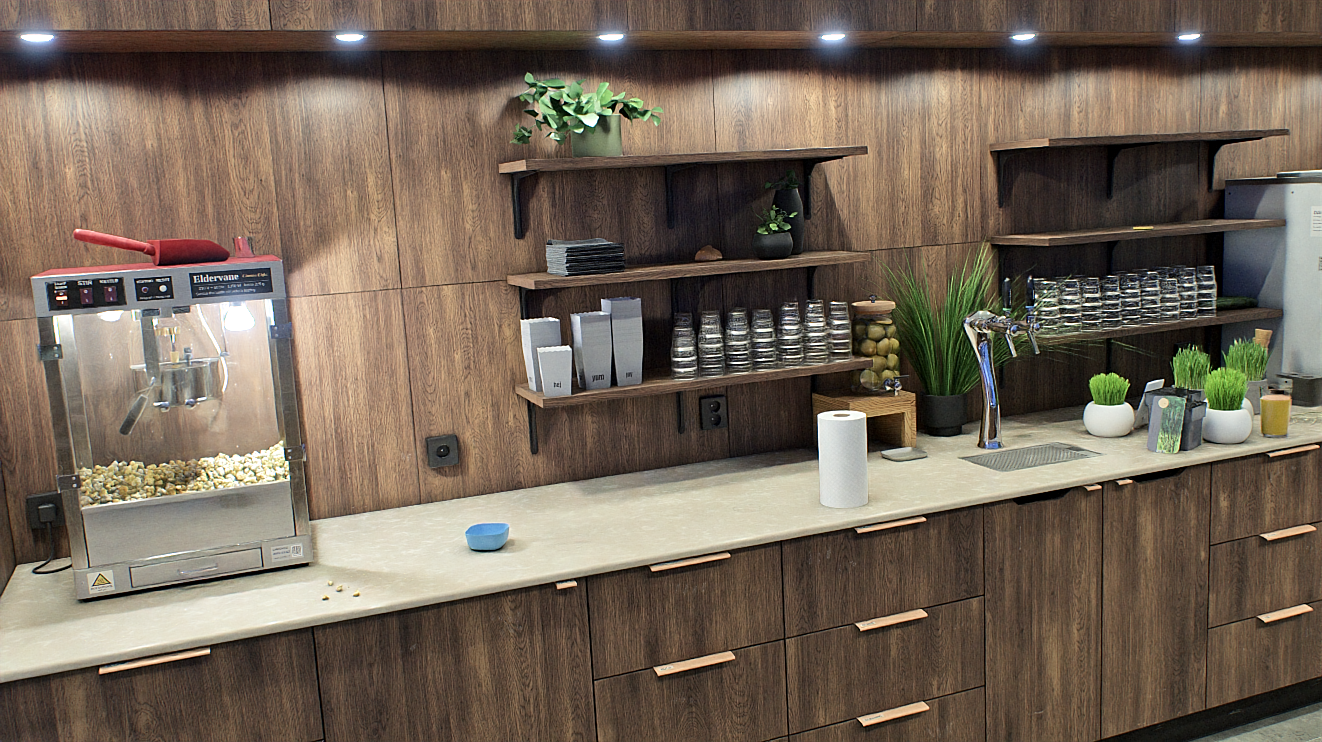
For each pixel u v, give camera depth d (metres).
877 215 3.622
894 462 3.367
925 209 3.687
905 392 3.506
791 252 3.372
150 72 2.791
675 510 2.988
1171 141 3.801
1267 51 4.156
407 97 3.029
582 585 2.597
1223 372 3.545
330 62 2.945
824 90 3.494
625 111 3.090
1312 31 3.737
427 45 2.926
